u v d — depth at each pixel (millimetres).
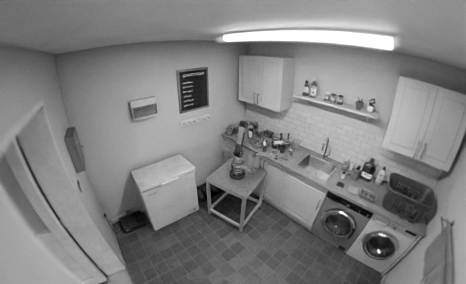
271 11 581
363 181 1695
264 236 2124
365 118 1739
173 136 2545
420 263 644
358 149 1864
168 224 2283
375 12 350
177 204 2286
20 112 519
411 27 355
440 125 867
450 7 128
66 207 1082
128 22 659
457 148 722
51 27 420
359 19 474
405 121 1160
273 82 2362
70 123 1628
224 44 2643
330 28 755
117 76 1849
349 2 337
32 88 699
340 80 1899
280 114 2767
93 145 1858
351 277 1310
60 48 994
